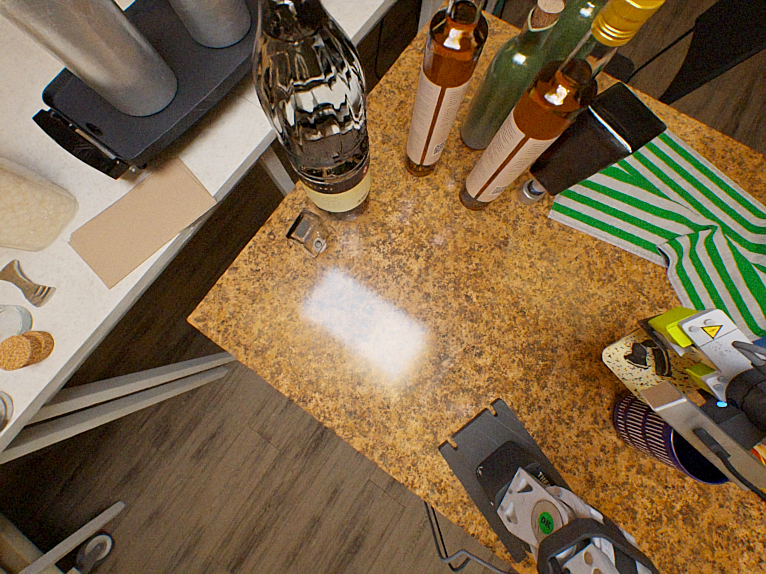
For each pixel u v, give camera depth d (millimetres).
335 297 407
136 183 441
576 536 212
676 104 1341
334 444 1034
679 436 350
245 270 414
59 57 313
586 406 378
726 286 412
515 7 1457
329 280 412
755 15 556
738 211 436
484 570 957
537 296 408
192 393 1067
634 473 362
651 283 413
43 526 977
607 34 176
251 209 1221
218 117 466
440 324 400
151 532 975
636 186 434
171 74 403
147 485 1004
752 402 184
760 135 1309
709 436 189
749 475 192
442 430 371
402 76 485
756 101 1347
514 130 266
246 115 467
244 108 469
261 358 389
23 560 815
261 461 1021
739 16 595
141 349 1099
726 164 454
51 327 395
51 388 390
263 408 1058
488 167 328
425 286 411
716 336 199
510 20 1439
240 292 407
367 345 393
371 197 439
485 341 395
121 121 404
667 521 352
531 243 425
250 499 997
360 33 515
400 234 427
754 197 442
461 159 453
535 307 405
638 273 416
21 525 977
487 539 347
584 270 417
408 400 379
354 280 412
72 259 415
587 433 372
